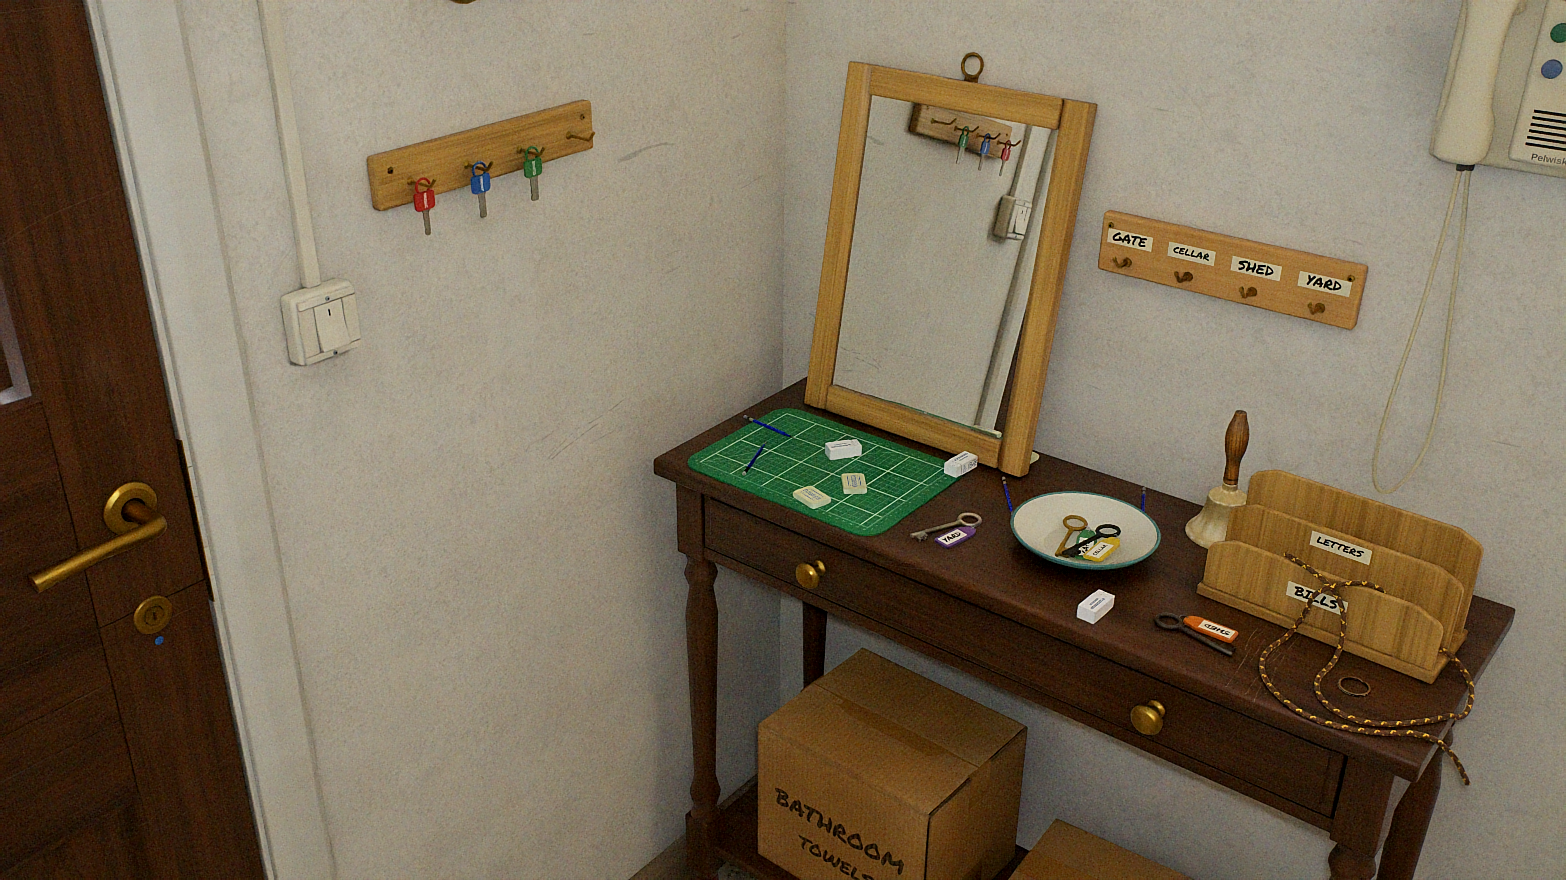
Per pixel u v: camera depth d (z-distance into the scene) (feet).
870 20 6.038
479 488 5.644
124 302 4.271
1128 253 5.622
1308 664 4.852
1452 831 5.720
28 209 3.977
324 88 4.584
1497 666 5.364
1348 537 4.946
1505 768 5.489
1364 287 5.162
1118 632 5.006
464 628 5.809
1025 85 5.702
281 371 4.763
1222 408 5.673
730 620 7.347
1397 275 5.077
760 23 6.175
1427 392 5.158
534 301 5.586
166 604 4.674
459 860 6.206
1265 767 4.820
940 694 6.795
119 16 3.973
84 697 4.552
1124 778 6.652
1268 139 5.185
